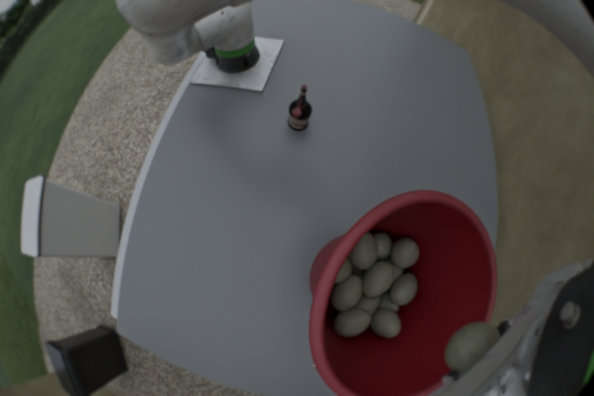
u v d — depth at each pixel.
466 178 0.588
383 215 0.223
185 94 0.628
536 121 0.461
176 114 0.611
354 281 0.383
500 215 0.693
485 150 0.617
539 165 0.462
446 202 0.229
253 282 0.515
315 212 0.555
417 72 0.677
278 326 0.492
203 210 0.550
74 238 0.821
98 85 1.611
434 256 0.347
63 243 0.724
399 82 0.658
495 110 0.758
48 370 0.807
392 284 0.406
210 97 0.624
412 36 0.735
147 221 0.539
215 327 0.486
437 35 0.762
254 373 0.459
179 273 0.513
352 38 0.702
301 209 0.556
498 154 0.747
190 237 0.535
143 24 0.134
